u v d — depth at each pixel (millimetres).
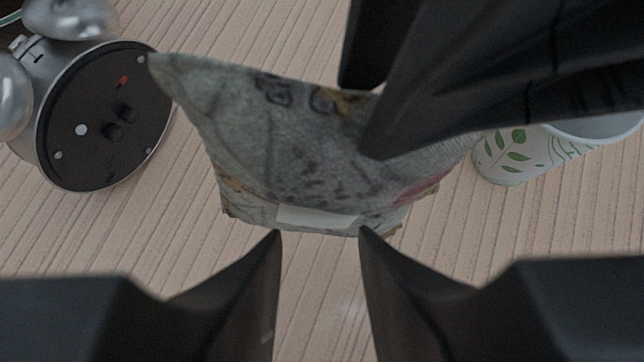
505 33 72
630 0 66
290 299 295
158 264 305
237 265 104
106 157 280
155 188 327
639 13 65
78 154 255
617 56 67
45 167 239
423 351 71
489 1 51
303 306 293
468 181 326
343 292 296
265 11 392
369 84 125
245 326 88
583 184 324
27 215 320
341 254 306
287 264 304
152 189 327
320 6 394
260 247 121
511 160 276
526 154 259
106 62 241
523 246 307
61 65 223
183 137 344
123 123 279
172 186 328
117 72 253
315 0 397
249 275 97
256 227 314
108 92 254
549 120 92
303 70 367
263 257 112
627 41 66
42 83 222
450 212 317
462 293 74
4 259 308
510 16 68
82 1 228
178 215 319
